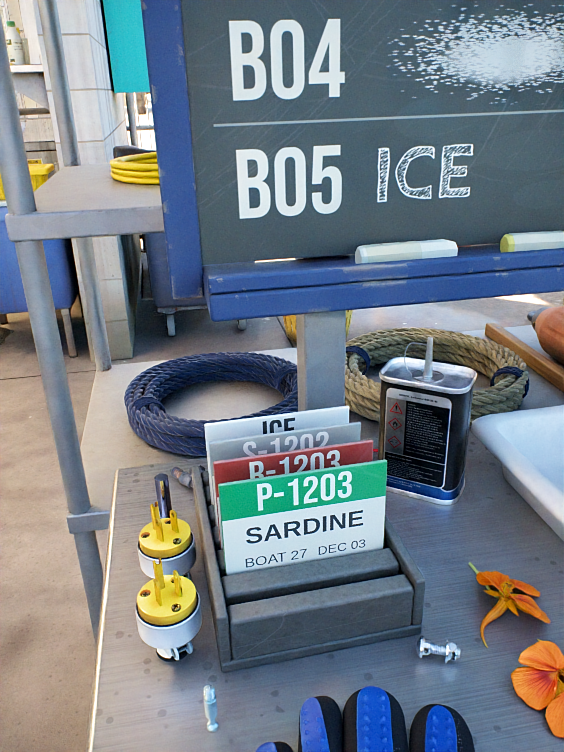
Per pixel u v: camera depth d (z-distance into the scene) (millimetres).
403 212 587
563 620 417
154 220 759
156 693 376
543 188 601
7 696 1403
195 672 389
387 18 519
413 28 526
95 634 1001
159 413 1072
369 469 403
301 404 699
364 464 401
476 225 604
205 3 492
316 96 533
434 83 546
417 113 553
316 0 505
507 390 1095
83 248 1258
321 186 564
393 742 323
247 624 375
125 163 933
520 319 3501
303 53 518
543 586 446
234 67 514
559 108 574
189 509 540
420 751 320
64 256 2981
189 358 1292
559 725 345
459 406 498
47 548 1857
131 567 476
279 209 565
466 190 589
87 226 749
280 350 1444
